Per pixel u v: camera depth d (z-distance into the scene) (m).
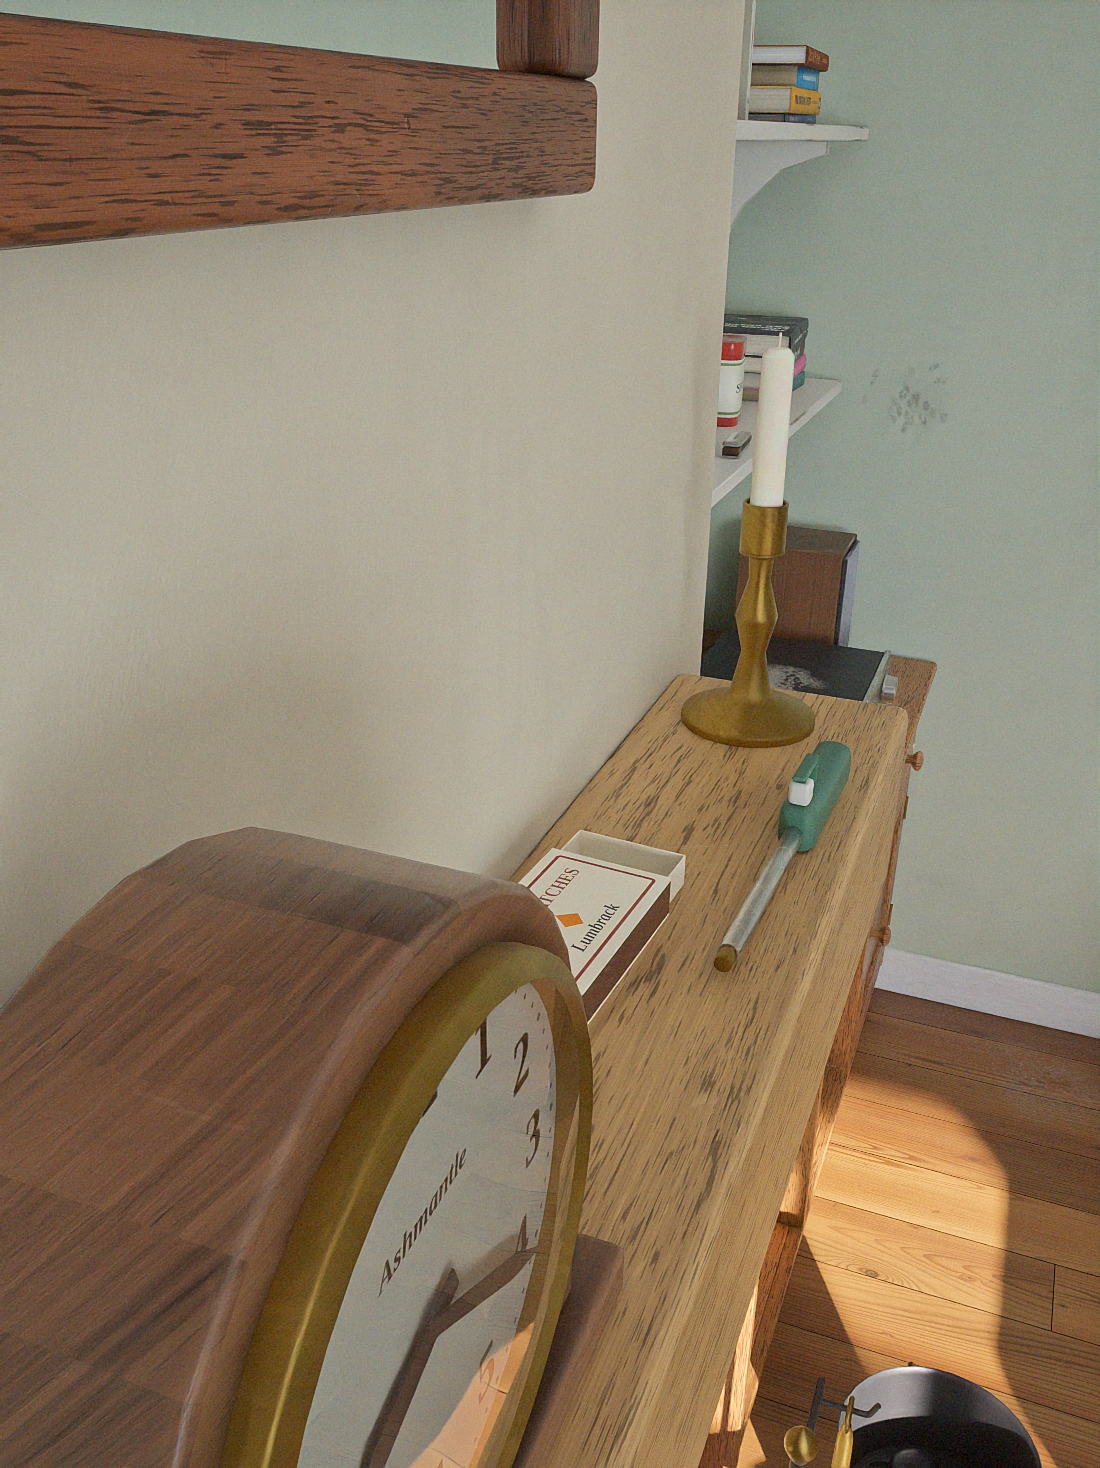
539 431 0.632
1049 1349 2.022
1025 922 2.695
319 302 0.433
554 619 0.697
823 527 2.527
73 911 0.368
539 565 0.663
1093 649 2.429
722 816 0.756
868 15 2.162
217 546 0.403
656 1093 0.537
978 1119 2.494
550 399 0.639
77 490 0.341
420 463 0.521
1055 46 2.083
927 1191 2.322
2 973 0.345
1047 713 2.508
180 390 0.373
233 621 0.417
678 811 0.761
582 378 0.675
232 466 0.403
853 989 2.363
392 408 0.491
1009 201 2.192
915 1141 2.437
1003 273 2.238
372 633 0.507
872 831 0.786
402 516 0.514
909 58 2.164
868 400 2.403
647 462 0.806
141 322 0.353
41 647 0.338
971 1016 2.786
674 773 0.806
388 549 0.508
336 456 0.459
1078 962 2.686
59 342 0.326
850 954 0.788
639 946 0.625
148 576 0.374
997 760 2.581
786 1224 2.091
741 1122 0.523
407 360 0.496
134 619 0.371
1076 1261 2.181
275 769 0.457
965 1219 2.263
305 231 0.418
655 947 0.634
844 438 2.446
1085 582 2.387
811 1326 2.055
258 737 0.443
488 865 0.667
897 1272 2.155
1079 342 2.236
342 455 0.463
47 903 0.357
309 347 0.432
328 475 0.457
